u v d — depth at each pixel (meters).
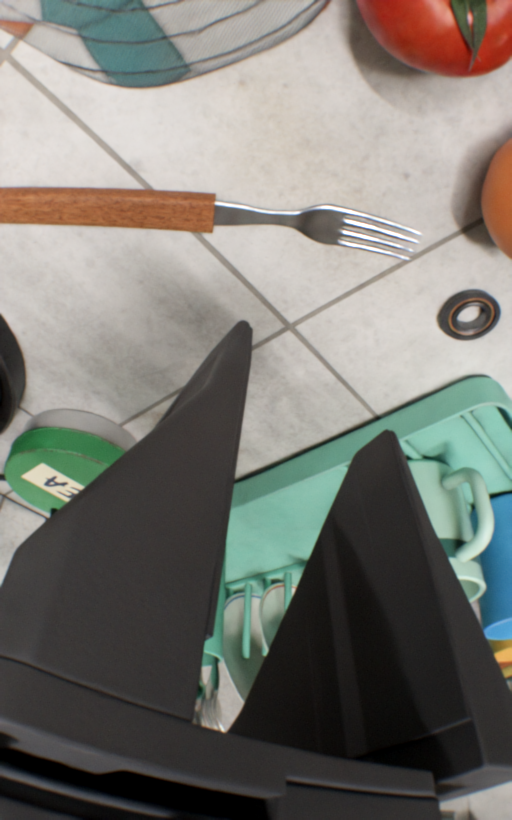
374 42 0.174
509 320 0.278
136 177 0.222
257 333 0.294
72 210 0.219
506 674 0.918
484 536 0.290
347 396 0.333
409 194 0.225
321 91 0.191
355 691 0.088
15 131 0.203
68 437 0.330
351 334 0.292
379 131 0.202
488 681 0.077
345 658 0.094
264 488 0.379
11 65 0.180
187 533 0.056
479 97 0.186
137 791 0.051
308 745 0.089
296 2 0.162
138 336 0.298
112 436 0.352
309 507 0.429
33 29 0.167
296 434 0.365
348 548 0.111
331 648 0.099
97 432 0.346
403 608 0.090
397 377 0.318
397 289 0.267
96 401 0.345
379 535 0.105
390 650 0.087
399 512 0.104
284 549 0.495
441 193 0.223
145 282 0.269
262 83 0.189
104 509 0.051
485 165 0.210
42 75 0.184
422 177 0.217
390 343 0.296
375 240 0.237
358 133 0.204
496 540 0.377
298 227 0.238
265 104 0.196
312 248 0.250
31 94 0.190
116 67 0.181
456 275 0.258
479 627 0.088
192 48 0.176
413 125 0.199
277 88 0.191
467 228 0.236
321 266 0.258
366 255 0.252
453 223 0.234
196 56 0.178
